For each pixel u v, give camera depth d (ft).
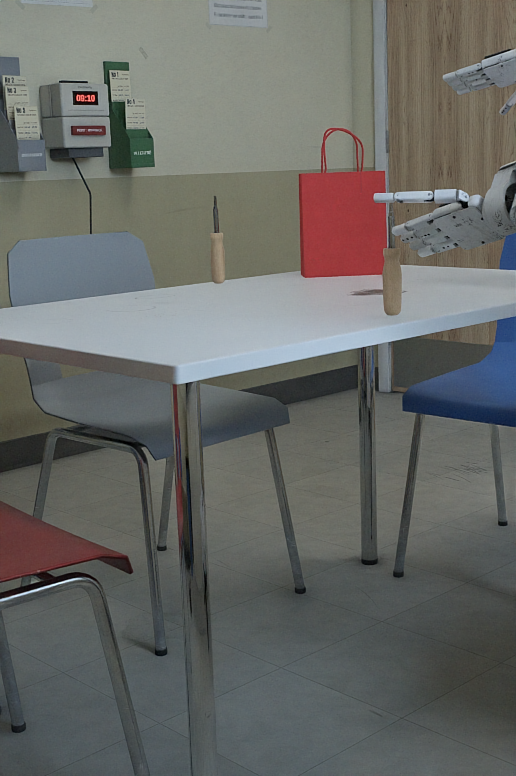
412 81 14.691
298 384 15.391
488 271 7.904
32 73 12.013
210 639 5.112
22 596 4.928
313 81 14.921
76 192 12.571
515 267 9.313
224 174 14.041
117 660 5.259
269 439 8.324
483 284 7.097
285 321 5.738
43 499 8.303
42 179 12.251
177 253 13.671
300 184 8.006
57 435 8.060
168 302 6.751
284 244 14.906
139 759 5.374
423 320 5.639
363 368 8.738
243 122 14.157
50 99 11.960
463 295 6.560
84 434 7.852
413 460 8.633
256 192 14.450
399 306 5.792
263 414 8.100
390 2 14.744
